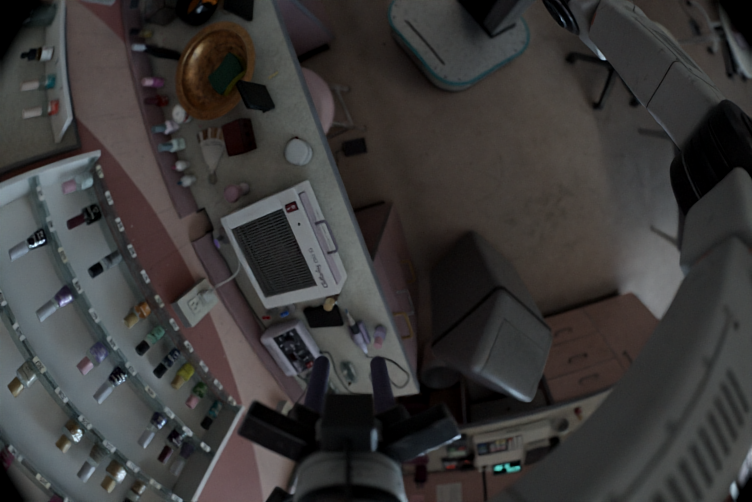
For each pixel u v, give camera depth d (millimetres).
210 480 465
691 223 112
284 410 785
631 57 164
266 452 681
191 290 585
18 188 178
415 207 1467
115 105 417
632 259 1383
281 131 560
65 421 214
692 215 113
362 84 1220
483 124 1230
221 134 569
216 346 653
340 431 136
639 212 1249
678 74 114
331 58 1171
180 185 612
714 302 59
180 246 612
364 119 1299
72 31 227
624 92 978
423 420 162
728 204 74
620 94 991
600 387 975
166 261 560
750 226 55
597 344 1191
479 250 1231
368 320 750
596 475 51
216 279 689
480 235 1484
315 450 145
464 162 1328
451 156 1325
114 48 373
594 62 881
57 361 241
